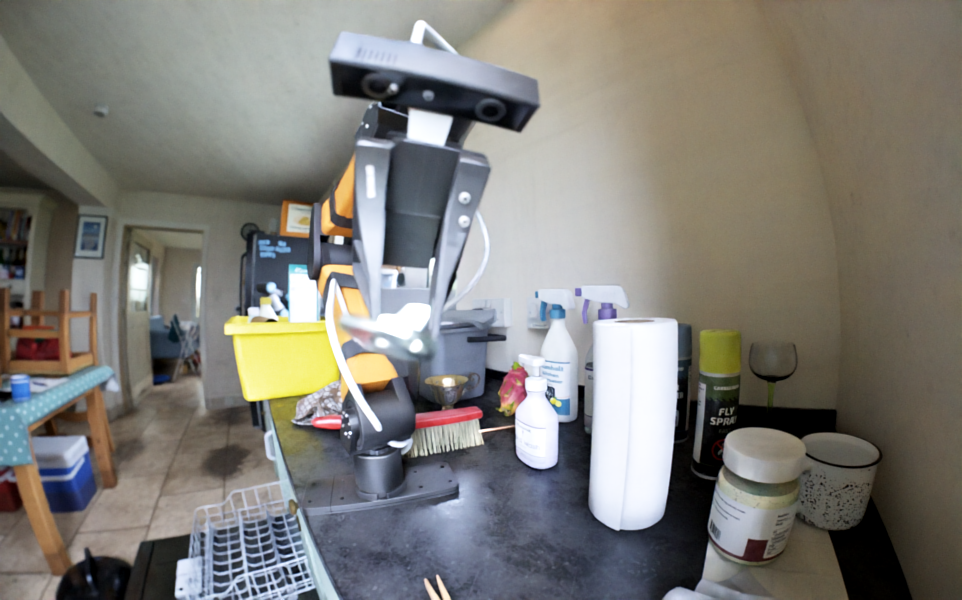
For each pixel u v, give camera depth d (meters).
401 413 0.311
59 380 0.634
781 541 0.141
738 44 0.429
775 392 0.402
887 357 0.178
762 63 0.401
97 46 0.561
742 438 0.205
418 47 0.141
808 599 0.095
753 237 0.448
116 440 1.286
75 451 0.675
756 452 0.178
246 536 0.784
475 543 0.241
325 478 0.325
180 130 1.358
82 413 0.879
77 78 0.631
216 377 2.450
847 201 0.268
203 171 1.955
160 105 1.084
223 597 0.486
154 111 1.107
